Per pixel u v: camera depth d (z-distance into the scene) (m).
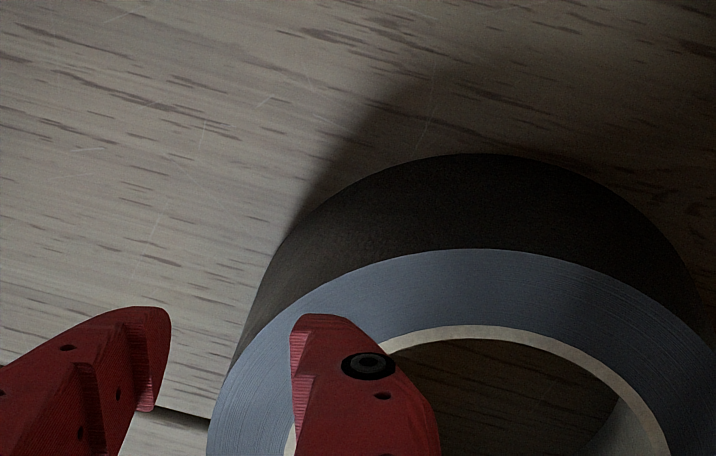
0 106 0.239
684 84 0.221
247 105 0.233
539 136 0.229
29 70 0.235
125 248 0.253
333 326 0.109
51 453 0.095
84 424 0.103
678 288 0.208
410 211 0.209
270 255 0.249
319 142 0.235
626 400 0.200
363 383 0.097
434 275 0.193
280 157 0.238
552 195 0.215
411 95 0.228
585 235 0.202
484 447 0.268
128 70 0.232
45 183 0.247
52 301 0.262
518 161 0.229
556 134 0.229
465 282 0.193
